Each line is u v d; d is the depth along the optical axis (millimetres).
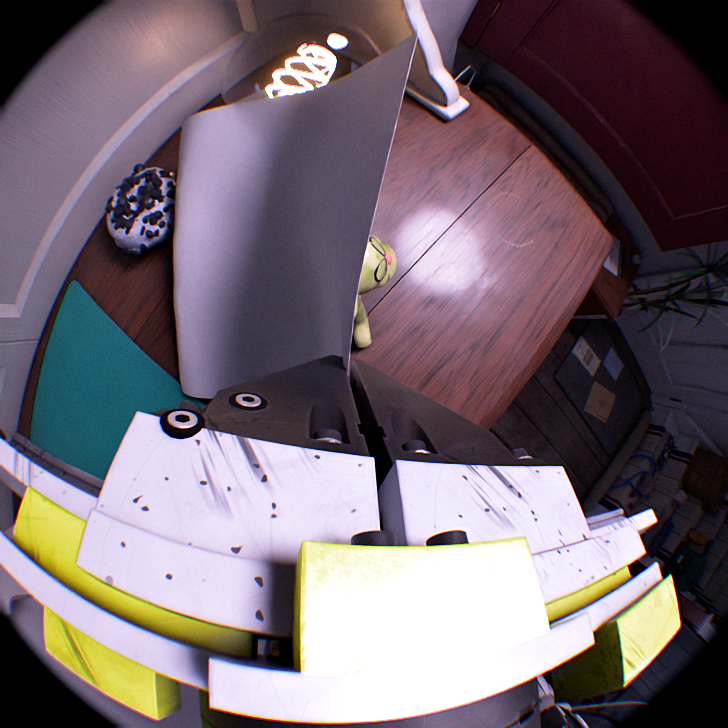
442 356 248
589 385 1358
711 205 271
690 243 404
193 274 190
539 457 1365
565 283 253
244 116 142
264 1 117
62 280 204
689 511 949
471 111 233
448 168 236
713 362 753
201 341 206
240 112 141
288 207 162
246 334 212
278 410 64
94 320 214
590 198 790
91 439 221
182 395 228
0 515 159
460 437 72
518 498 52
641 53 131
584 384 1353
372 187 77
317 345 182
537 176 244
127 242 192
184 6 73
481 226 243
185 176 165
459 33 412
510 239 246
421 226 239
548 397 1343
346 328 99
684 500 1007
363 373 102
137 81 119
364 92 82
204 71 164
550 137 747
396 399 87
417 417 78
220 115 143
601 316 1074
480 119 235
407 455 59
